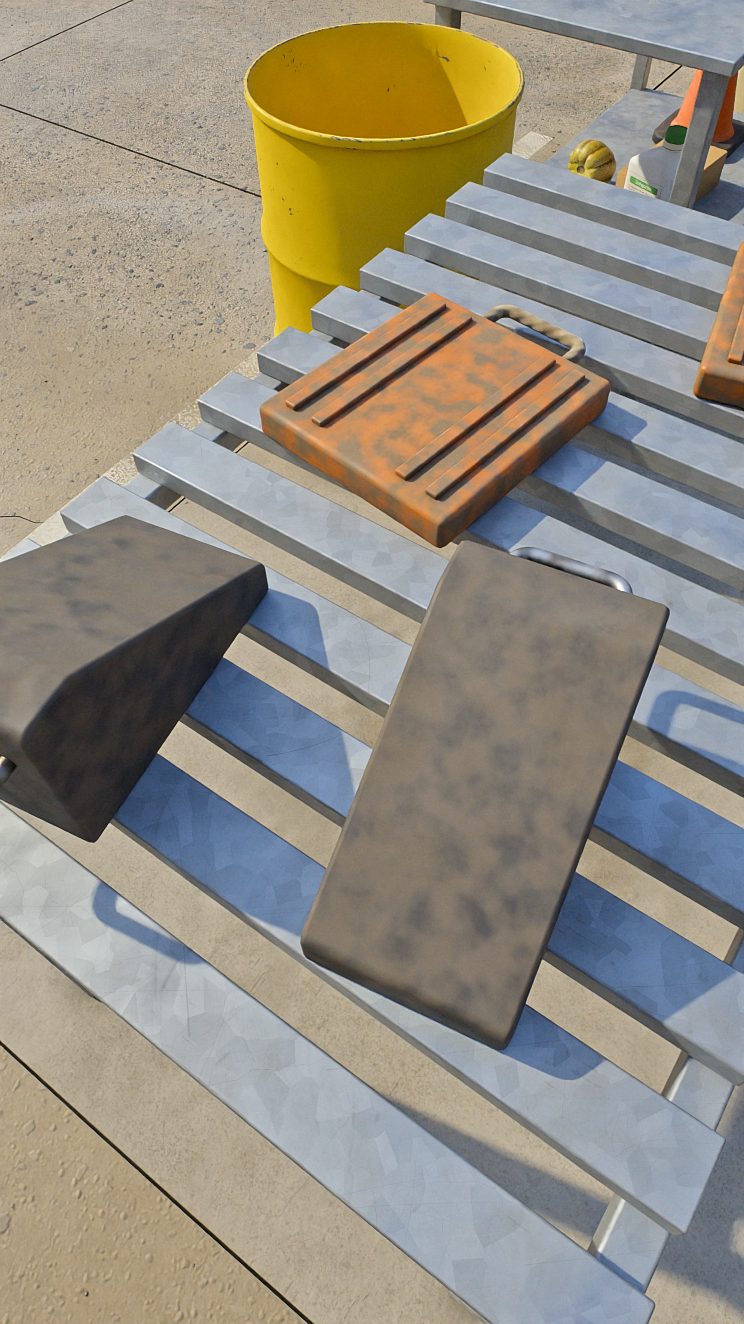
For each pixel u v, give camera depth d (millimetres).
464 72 1287
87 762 476
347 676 586
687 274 852
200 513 1534
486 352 733
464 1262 398
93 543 577
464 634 457
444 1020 447
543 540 653
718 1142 424
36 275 1975
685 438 716
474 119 1323
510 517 667
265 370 801
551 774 437
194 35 2752
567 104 2427
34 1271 905
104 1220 931
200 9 2878
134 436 1653
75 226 2094
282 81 1270
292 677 1331
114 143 2337
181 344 1815
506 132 1154
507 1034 426
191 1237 921
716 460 700
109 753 495
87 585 523
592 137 1947
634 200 934
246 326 1848
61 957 482
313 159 1112
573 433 707
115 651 465
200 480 696
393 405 696
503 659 450
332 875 455
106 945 485
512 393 696
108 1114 991
